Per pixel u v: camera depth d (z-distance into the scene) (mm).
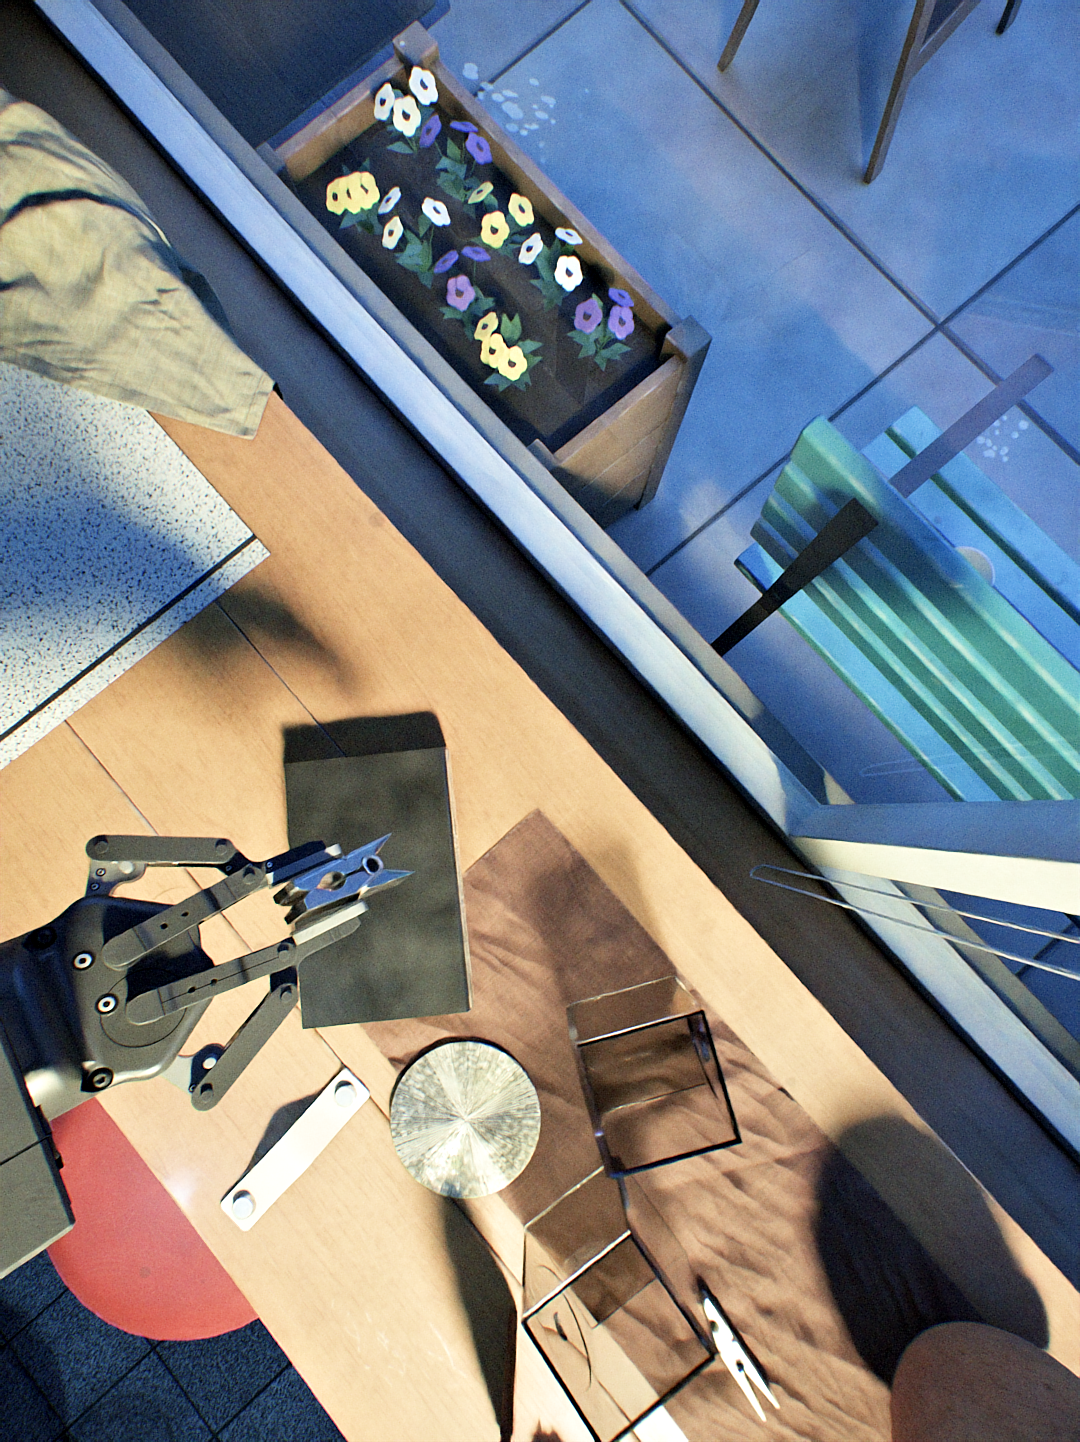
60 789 446
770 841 793
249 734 449
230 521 464
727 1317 409
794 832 754
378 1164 420
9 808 445
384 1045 427
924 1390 347
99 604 458
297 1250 415
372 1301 411
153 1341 1266
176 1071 269
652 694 809
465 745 448
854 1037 768
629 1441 403
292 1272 413
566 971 431
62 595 459
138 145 892
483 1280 412
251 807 444
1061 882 378
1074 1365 407
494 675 453
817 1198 416
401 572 461
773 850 792
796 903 785
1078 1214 748
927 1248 414
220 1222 417
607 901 436
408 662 454
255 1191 416
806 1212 415
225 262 875
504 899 436
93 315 479
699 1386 405
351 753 448
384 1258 414
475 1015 428
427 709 451
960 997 748
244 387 474
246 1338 1266
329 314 839
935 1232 415
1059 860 367
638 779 801
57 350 477
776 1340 408
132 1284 665
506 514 810
